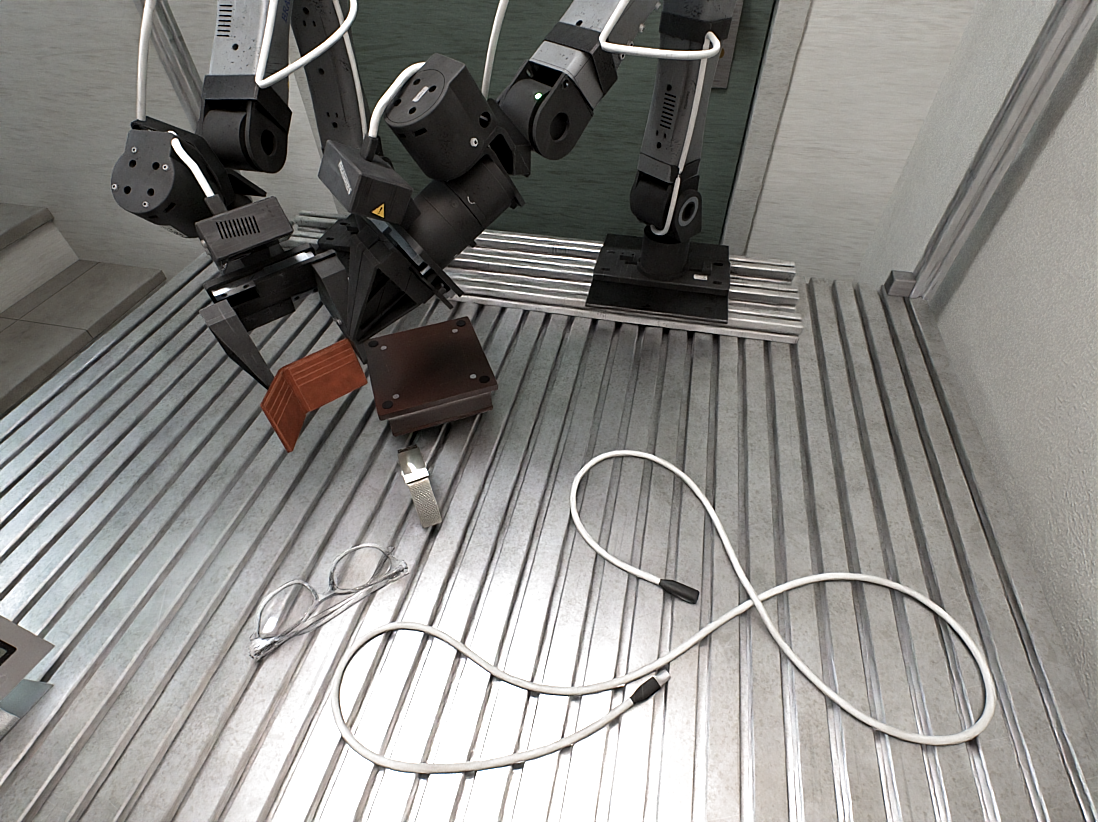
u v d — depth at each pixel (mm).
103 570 533
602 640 481
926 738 422
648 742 428
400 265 485
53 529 565
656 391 705
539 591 512
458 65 421
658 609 499
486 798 405
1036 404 612
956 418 651
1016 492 623
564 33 491
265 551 544
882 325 771
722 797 403
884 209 1131
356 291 508
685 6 554
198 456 627
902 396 677
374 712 445
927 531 550
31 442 653
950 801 400
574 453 623
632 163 1203
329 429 659
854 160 1078
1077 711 439
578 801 403
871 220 1152
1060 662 464
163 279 1720
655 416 676
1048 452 584
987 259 746
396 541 563
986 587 509
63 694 457
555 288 790
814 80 999
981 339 732
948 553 533
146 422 664
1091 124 592
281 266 520
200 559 539
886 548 548
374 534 556
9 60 1313
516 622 494
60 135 1435
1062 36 573
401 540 551
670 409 667
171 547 549
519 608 514
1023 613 493
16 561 541
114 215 1593
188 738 434
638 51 470
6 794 410
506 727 436
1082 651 506
